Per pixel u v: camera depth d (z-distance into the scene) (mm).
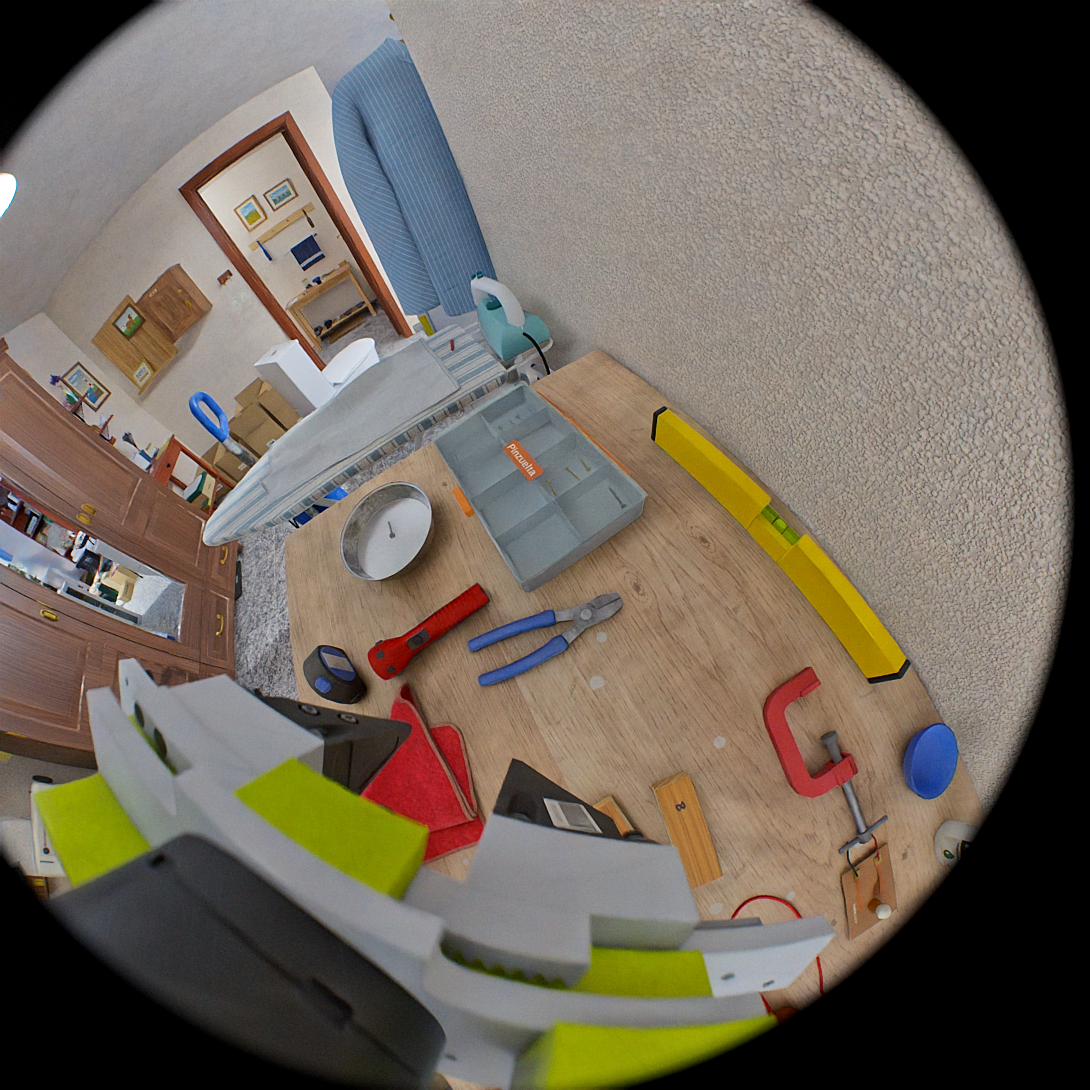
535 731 289
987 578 81
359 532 484
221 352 2130
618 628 316
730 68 88
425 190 597
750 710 226
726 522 327
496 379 630
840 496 234
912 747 111
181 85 475
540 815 60
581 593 349
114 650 830
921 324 94
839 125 63
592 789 242
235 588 1837
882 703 161
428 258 735
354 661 392
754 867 142
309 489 648
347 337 3402
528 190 430
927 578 145
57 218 541
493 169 461
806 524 298
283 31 516
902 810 92
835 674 202
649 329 412
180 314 1628
